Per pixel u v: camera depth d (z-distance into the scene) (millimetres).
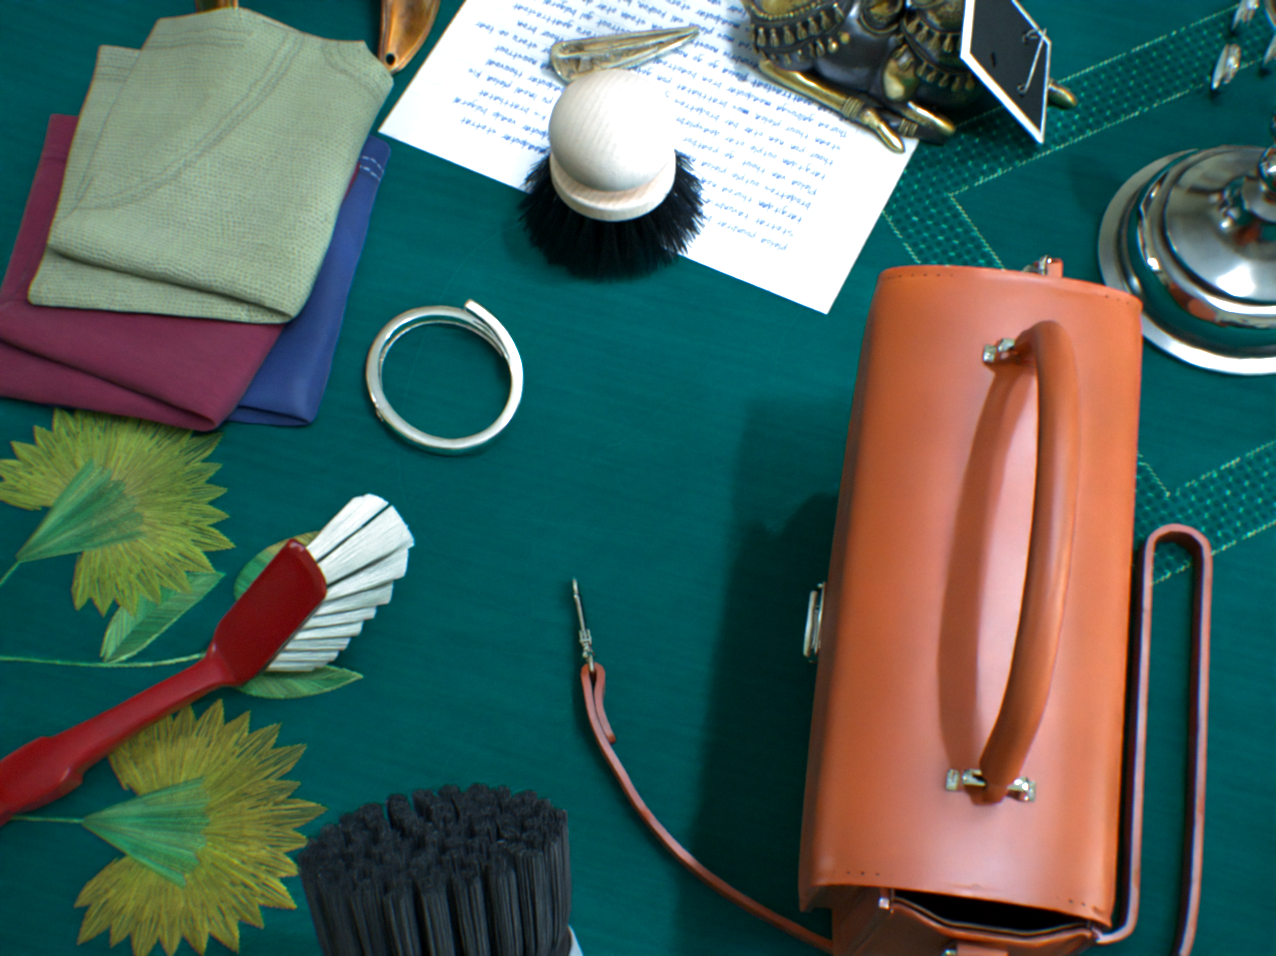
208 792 674
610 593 708
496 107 794
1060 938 511
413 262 764
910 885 500
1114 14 820
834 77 781
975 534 540
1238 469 732
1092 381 562
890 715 520
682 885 664
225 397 713
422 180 780
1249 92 804
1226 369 745
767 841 671
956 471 548
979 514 542
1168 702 694
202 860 665
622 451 731
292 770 678
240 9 785
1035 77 779
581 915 659
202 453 728
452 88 798
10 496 719
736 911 660
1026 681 467
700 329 754
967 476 547
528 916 390
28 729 683
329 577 633
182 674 659
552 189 744
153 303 728
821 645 597
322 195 741
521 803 418
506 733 685
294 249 729
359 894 377
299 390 726
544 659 697
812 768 555
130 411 720
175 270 725
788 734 687
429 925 375
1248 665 700
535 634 700
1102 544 543
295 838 668
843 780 517
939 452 552
